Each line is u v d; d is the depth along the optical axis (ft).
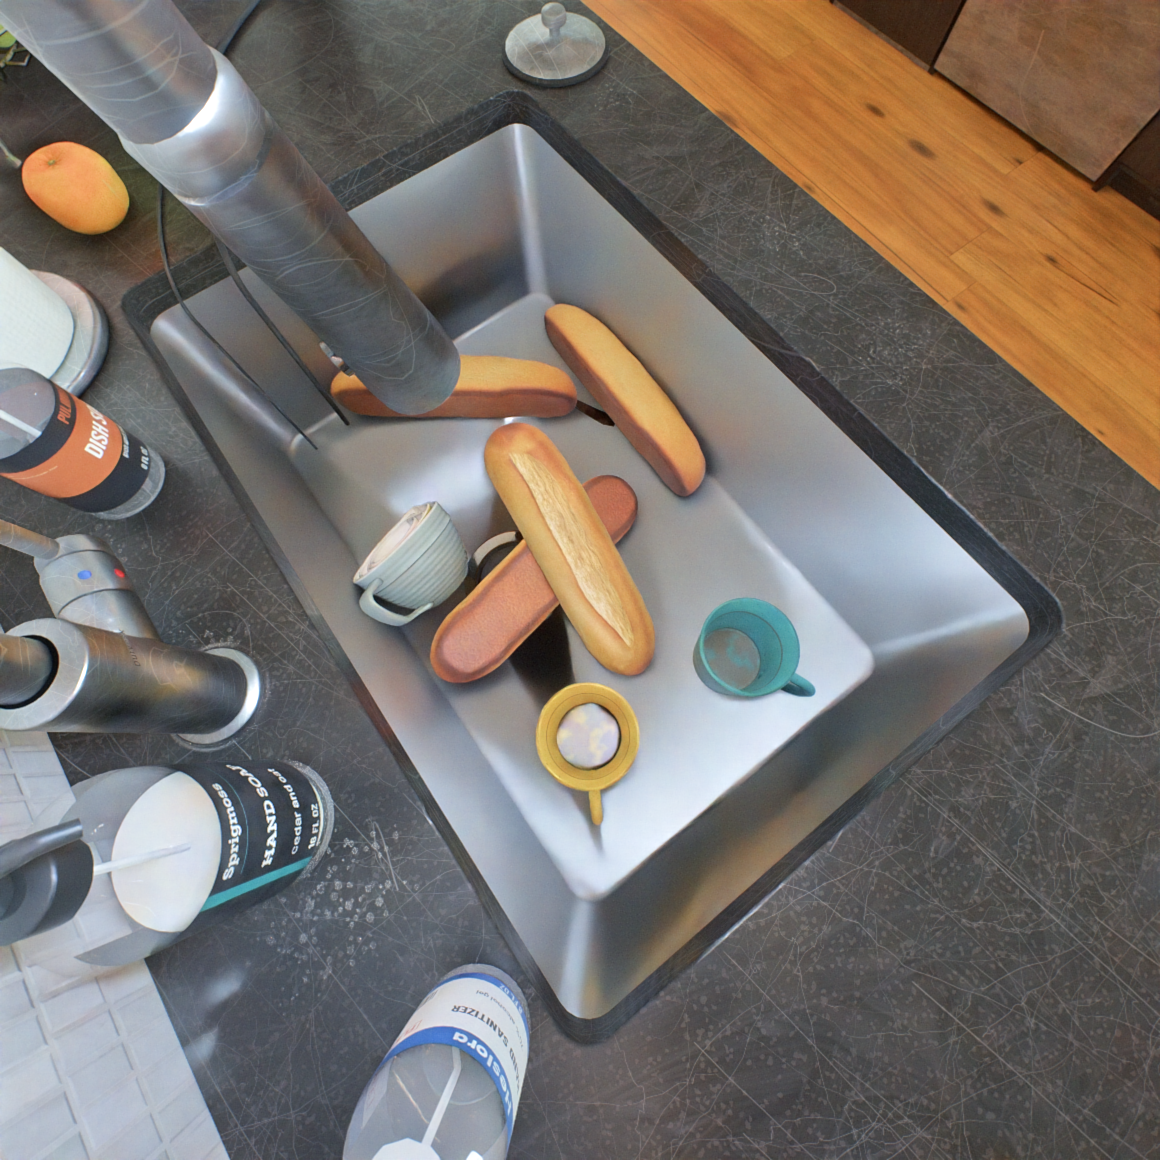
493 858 1.251
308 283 0.513
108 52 0.331
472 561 1.991
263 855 0.818
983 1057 0.920
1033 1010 0.938
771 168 1.515
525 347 2.263
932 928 0.977
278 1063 0.938
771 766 1.708
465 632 1.712
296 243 0.476
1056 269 4.912
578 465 2.100
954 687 1.285
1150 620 1.129
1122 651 1.112
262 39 1.717
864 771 1.216
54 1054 0.788
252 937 0.994
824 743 1.560
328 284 0.522
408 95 1.629
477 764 1.657
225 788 0.789
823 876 1.004
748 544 1.992
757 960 0.968
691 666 1.868
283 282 0.508
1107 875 0.995
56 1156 0.721
